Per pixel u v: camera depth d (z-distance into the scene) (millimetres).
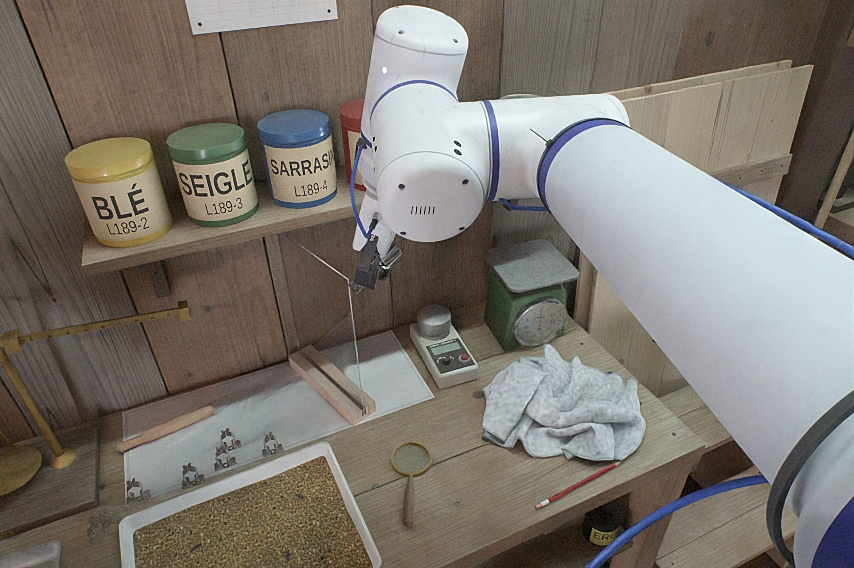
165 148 876
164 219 820
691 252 306
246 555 837
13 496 908
